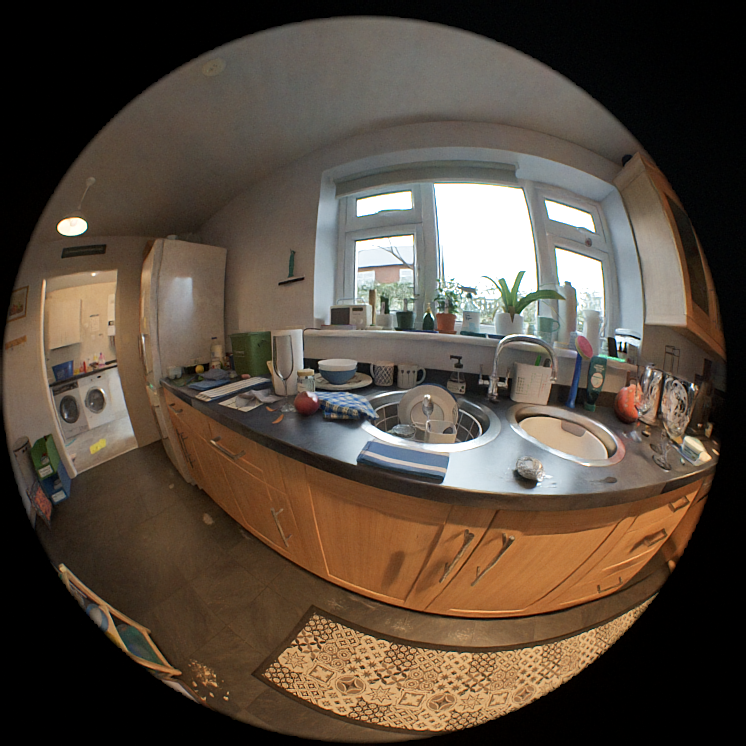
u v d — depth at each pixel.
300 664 0.219
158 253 0.704
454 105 0.307
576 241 0.546
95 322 1.322
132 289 1.115
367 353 0.960
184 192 0.758
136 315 1.246
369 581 0.490
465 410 0.677
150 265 0.719
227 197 1.077
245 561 0.706
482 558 0.301
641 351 0.350
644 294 0.267
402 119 0.495
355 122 0.539
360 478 0.347
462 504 0.278
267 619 0.413
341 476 0.365
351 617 0.497
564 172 0.324
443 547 0.335
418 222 0.910
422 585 0.394
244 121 0.359
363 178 0.842
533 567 0.251
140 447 1.357
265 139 0.568
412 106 0.381
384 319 1.007
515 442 0.388
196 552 0.636
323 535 0.495
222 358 1.243
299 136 0.613
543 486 0.236
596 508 0.174
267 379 0.884
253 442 0.502
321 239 0.969
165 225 1.052
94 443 0.990
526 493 0.234
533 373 0.602
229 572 0.604
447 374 0.816
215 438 0.586
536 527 0.241
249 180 0.949
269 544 0.724
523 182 0.566
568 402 0.565
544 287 0.724
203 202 1.008
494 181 0.579
